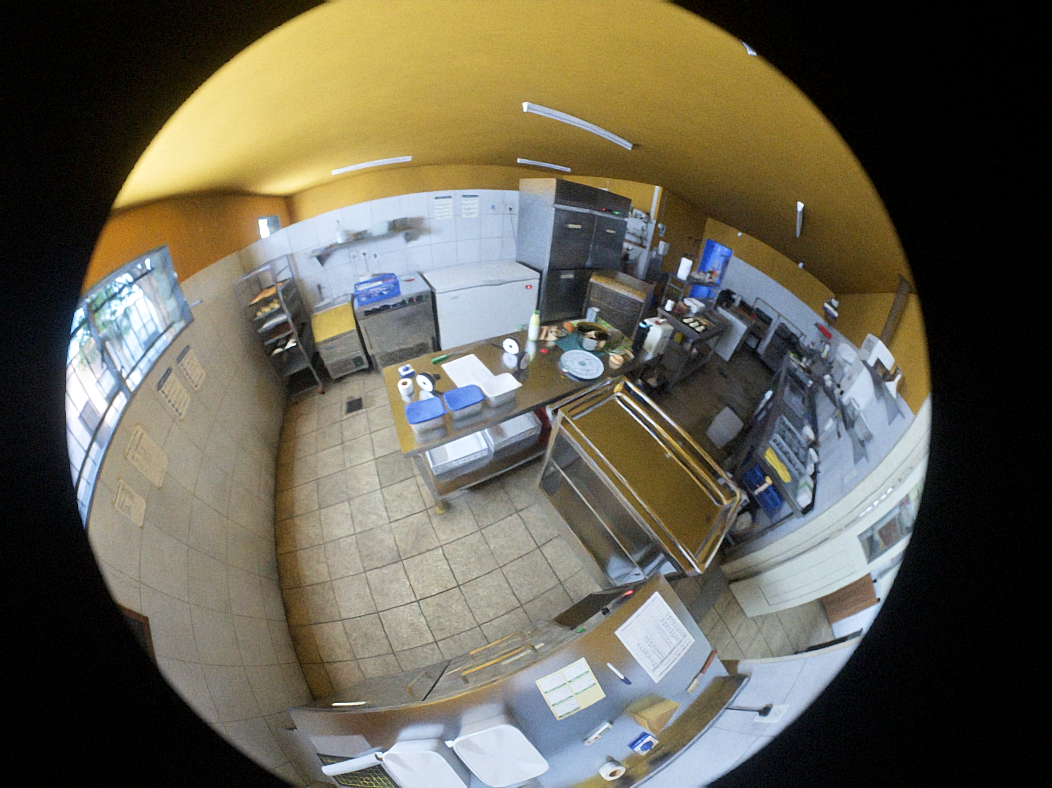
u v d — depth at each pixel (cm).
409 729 23.8
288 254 172.2
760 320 325.4
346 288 238.5
